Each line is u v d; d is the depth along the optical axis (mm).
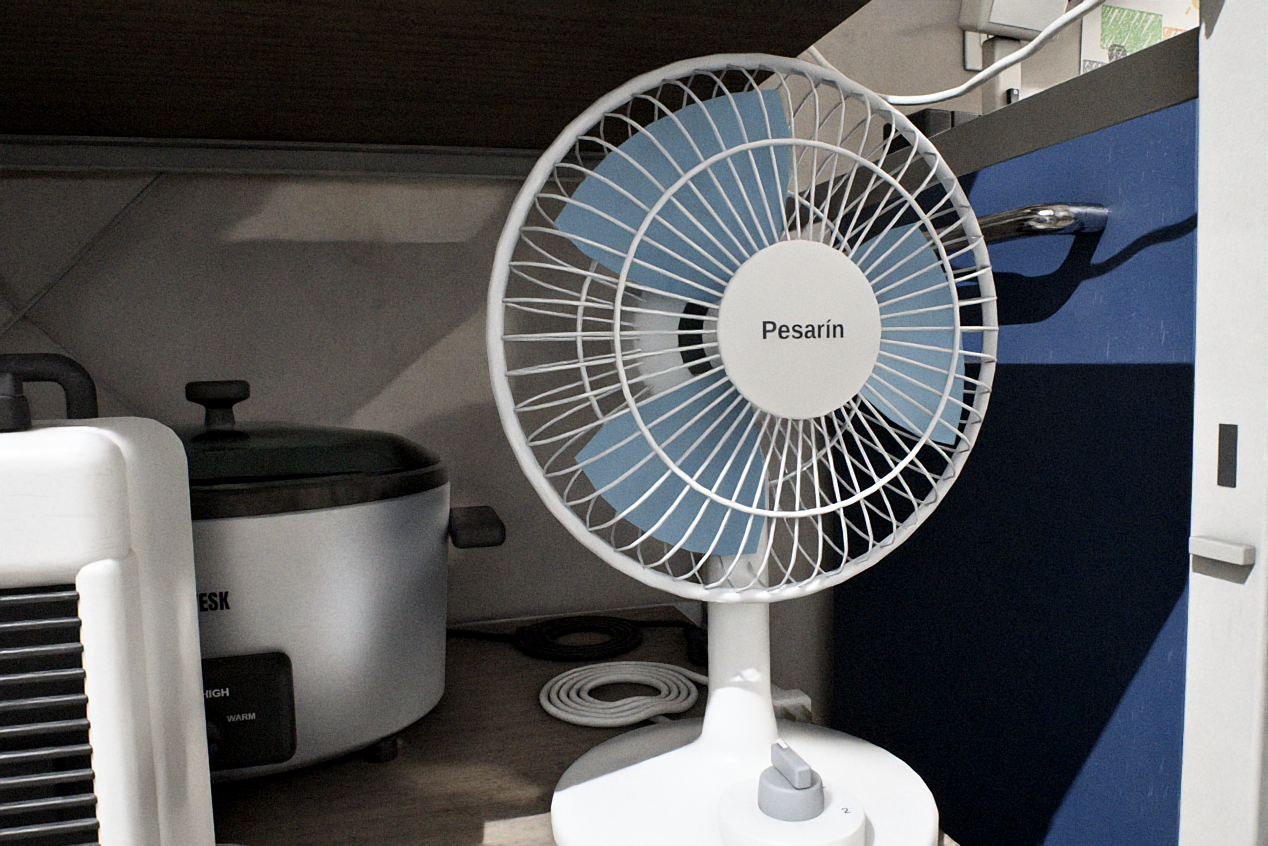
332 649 531
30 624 277
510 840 473
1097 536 608
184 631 366
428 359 901
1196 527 352
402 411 897
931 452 795
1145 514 567
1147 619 568
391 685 564
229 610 500
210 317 844
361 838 477
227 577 497
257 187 847
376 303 884
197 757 376
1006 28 793
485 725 626
